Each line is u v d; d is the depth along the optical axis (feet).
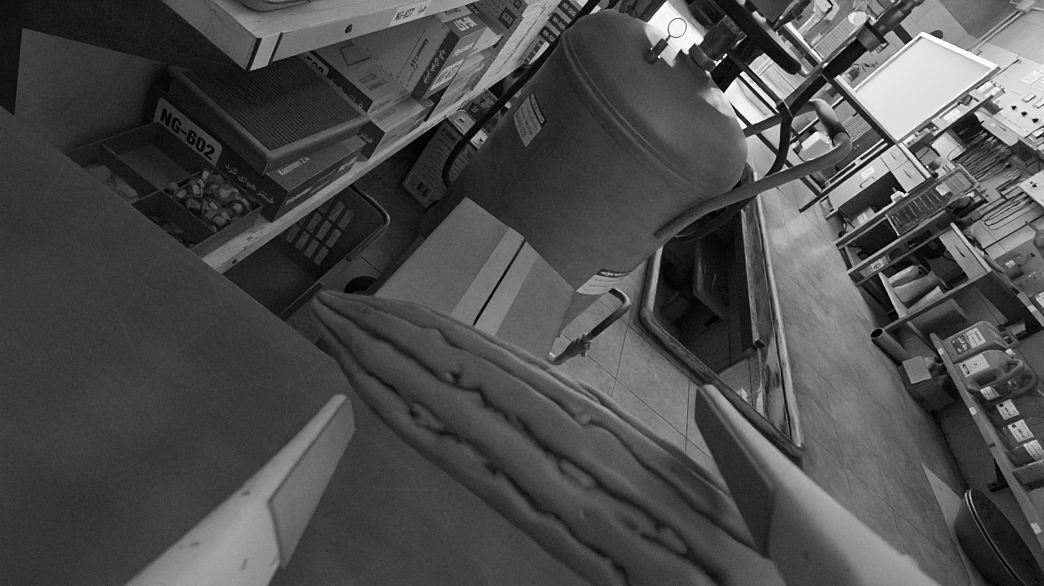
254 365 0.762
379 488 0.769
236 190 2.426
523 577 0.825
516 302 1.999
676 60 2.942
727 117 2.988
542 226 3.163
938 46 16.267
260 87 2.599
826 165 2.699
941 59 15.515
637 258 3.390
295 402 0.767
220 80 2.474
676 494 0.371
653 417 5.458
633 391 5.507
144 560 0.569
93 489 0.577
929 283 13.187
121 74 2.232
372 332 0.451
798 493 0.296
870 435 8.829
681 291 13.840
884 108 16.266
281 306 3.599
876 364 11.429
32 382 0.598
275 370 0.776
